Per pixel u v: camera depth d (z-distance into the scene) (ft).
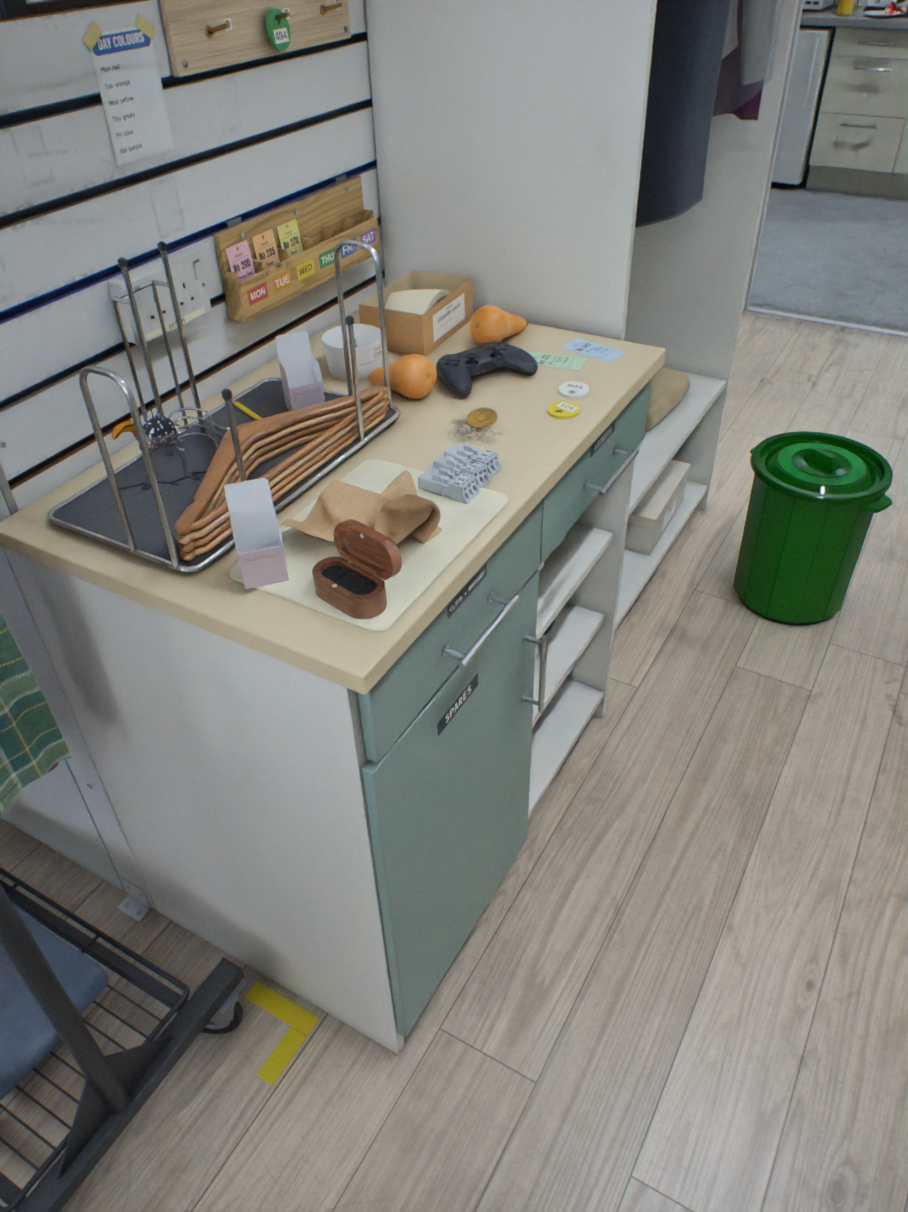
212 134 4.192
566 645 5.970
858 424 10.323
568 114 4.603
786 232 15.909
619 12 4.222
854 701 6.889
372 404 4.191
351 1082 4.797
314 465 3.944
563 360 4.897
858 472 6.961
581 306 5.170
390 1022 4.689
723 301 7.746
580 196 4.812
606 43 4.325
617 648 7.441
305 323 5.208
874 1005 5.037
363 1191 4.390
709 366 8.140
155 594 3.376
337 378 4.790
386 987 4.449
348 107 5.041
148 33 3.725
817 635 7.496
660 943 5.373
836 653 7.317
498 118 4.798
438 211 5.289
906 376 11.266
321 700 3.248
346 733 3.288
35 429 3.835
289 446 4.102
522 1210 4.307
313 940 4.586
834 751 6.504
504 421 4.367
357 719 3.258
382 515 3.387
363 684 3.012
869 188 17.534
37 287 3.642
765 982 5.163
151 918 5.601
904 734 6.611
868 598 7.856
